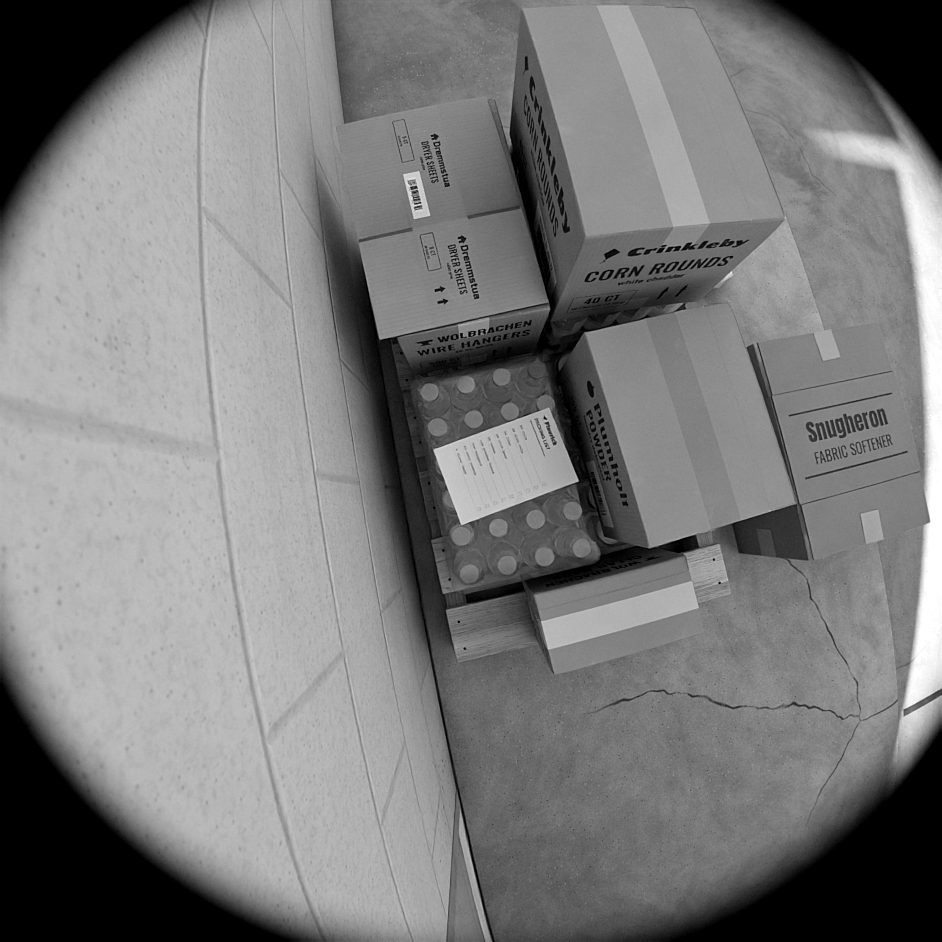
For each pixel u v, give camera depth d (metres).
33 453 0.164
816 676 1.084
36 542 0.158
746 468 0.661
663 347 0.682
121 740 0.174
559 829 1.029
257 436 0.388
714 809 1.039
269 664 0.328
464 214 0.717
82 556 0.181
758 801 1.041
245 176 0.446
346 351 0.802
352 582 0.583
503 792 1.040
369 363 1.013
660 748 1.058
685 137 0.556
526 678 1.075
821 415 0.918
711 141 0.556
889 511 0.896
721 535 1.125
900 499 0.900
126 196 0.245
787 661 1.088
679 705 1.072
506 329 0.755
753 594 1.108
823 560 1.121
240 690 0.281
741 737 1.063
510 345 0.841
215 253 0.359
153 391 0.254
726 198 0.545
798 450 0.908
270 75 0.572
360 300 1.045
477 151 0.732
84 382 0.199
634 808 1.038
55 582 0.163
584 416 0.790
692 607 0.768
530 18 0.577
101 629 0.182
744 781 1.048
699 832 1.030
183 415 0.282
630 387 0.673
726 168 0.551
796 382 0.927
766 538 1.005
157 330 0.266
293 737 0.335
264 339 0.440
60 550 0.169
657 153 0.551
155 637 0.216
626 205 0.540
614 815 1.035
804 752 1.058
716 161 0.552
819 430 0.914
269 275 0.481
